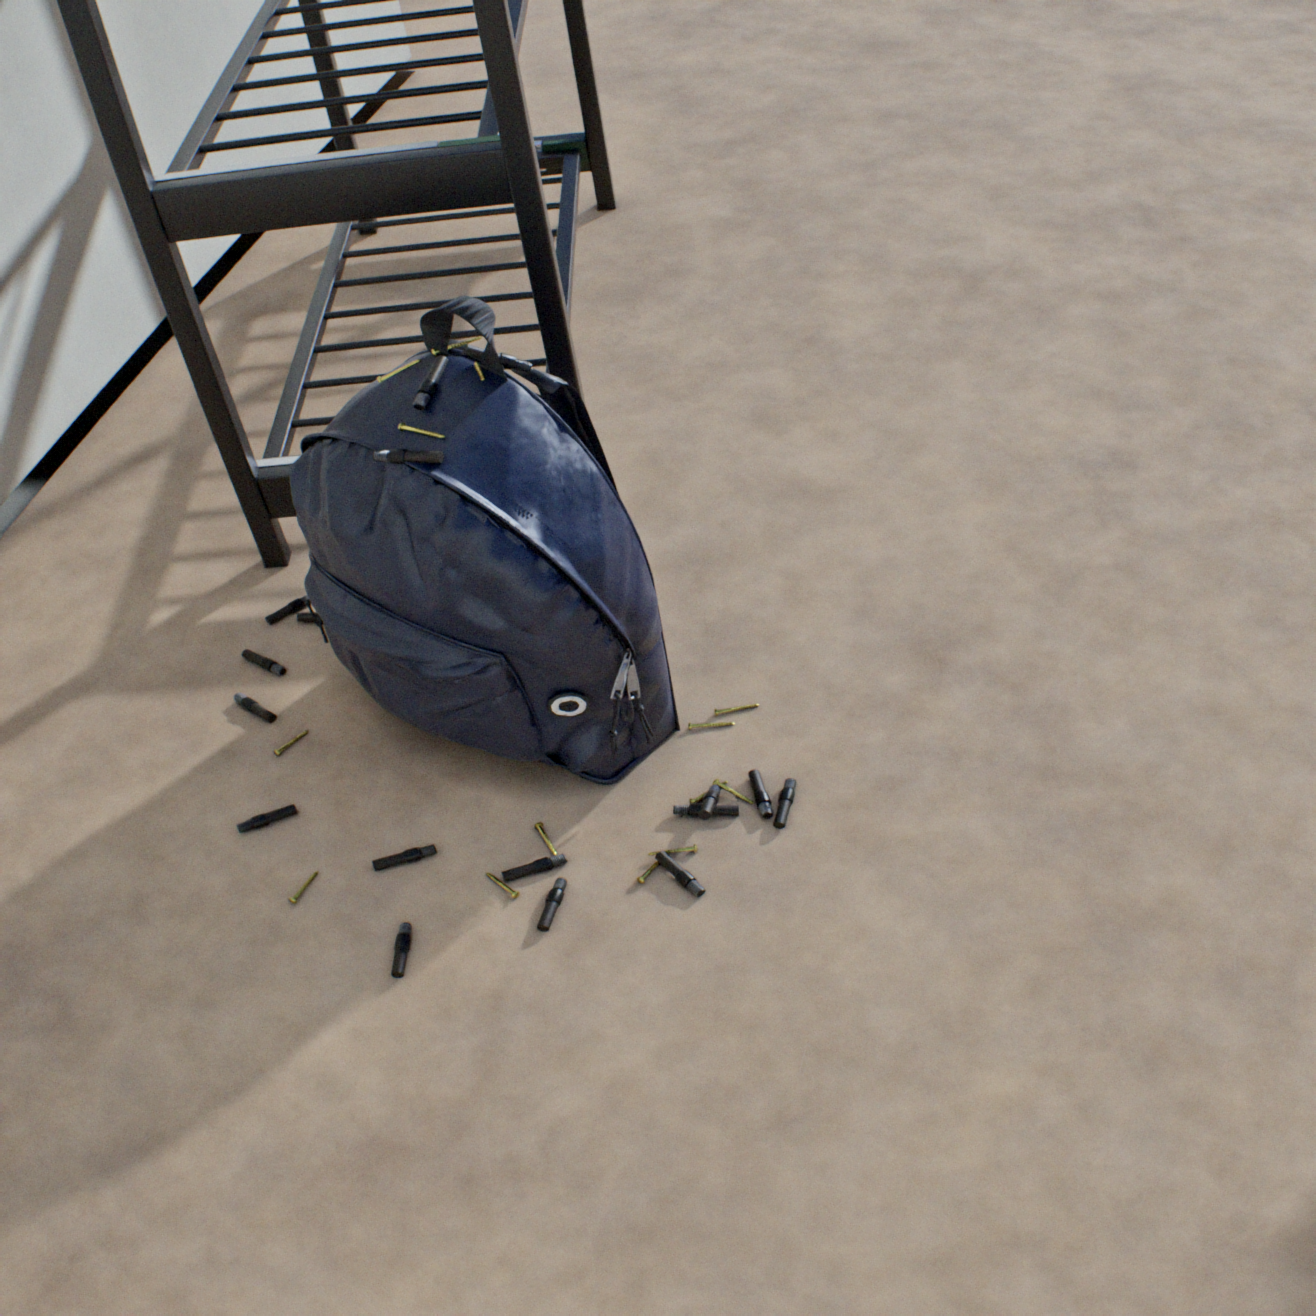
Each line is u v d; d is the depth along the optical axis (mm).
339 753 1478
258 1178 1132
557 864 1349
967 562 1613
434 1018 1240
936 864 1320
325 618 1355
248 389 1985
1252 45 2579
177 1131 1168
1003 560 1611
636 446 1815
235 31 2175
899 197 2228
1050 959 1235
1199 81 2473
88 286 1917
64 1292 1057
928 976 1234
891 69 2586
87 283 1914
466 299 1240
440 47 2845
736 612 1585
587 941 1289
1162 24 2670
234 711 1533
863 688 1488
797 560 1638
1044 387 1839
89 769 1485
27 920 1343
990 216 2165
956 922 1272
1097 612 1540
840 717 1462
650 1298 1039
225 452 1588
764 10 2845
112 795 1457
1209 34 2625
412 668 1301
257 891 1355
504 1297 1046
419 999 1255
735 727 1464
